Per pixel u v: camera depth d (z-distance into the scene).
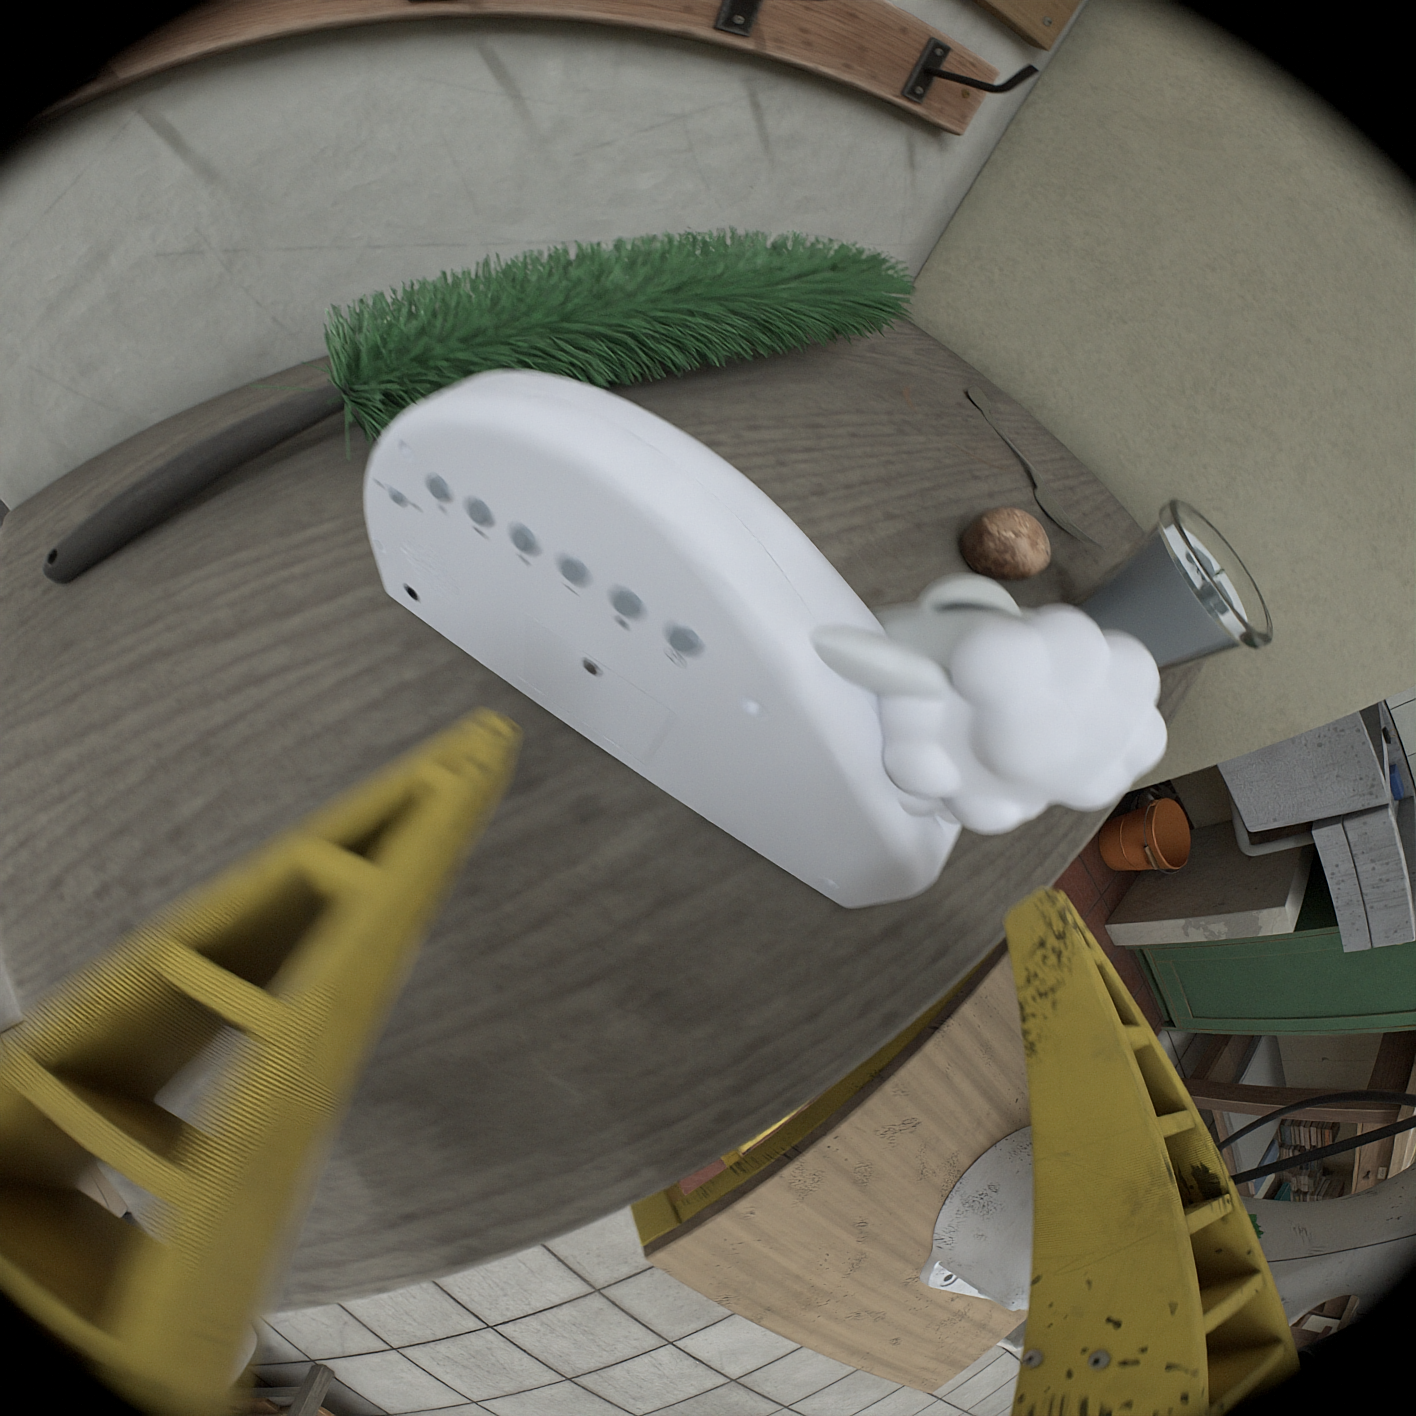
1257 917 0.750
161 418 0.181
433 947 0.136
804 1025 0.149
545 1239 0.104
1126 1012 0.052
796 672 0.095
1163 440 0.287
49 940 0.093
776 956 0.156
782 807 0.134
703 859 0.164
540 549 0.104
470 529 0.112
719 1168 0.800
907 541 0.243
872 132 0.187
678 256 0.189
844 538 0.233
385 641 0.167
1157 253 0.183
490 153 0.145
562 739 0.168
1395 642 0.177
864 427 0.280
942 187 0.250
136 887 0.114
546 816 0.158
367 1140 0.106
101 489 0.157
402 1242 0.091
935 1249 0.207
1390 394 0.100
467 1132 0.115
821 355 0.313
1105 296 0.245
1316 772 0.542
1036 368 0.341
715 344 0.219
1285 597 0.256
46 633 0.128
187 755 0.135
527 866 0.151
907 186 0.247
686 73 0.122
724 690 0.108
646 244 0.170
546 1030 0.134
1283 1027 0.703
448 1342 0.467
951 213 0.284
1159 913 1.046
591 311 0.186
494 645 0.154
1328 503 0.190
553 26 0.072
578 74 0.109
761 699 0.104
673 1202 0.243
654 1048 0.138
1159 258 0.185
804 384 0.287
